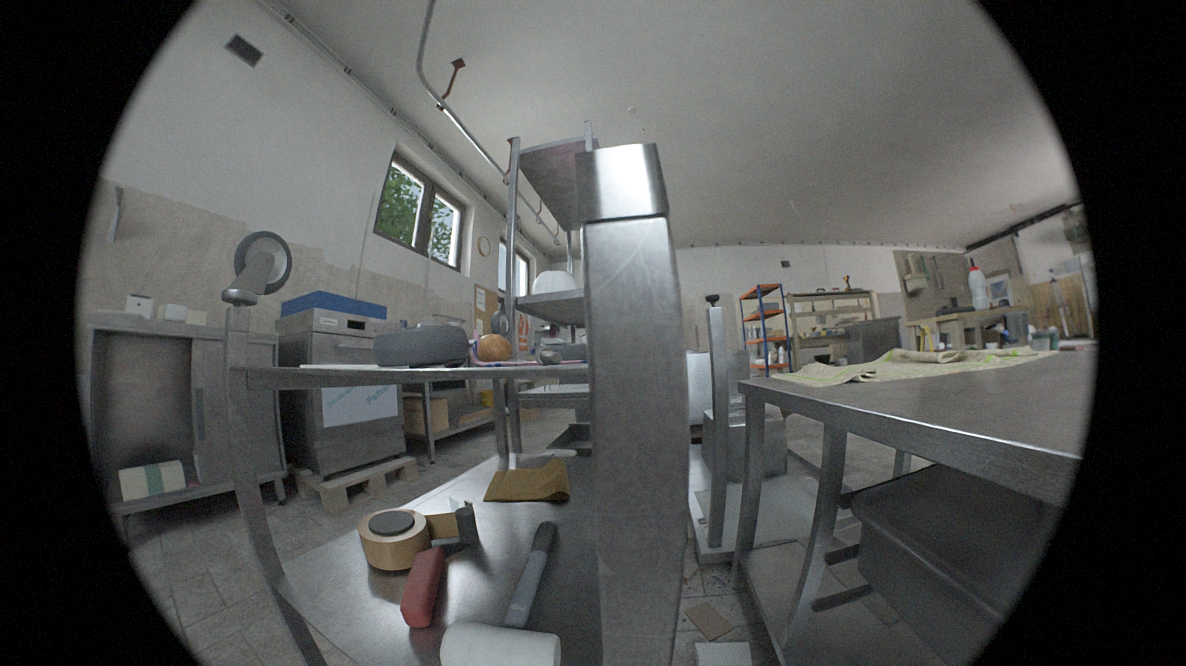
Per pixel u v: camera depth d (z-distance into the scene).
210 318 0.719
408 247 2.589
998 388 0.103
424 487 1.318
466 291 3.459
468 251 3.581
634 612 0.072
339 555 0.255
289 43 0.756
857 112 1.779
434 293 2.839
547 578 0.298
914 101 1.284
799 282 5.554
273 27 0.596
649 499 0.077
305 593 0.160
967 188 2.052
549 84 2.069
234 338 0.192
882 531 0.161
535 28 1.446
